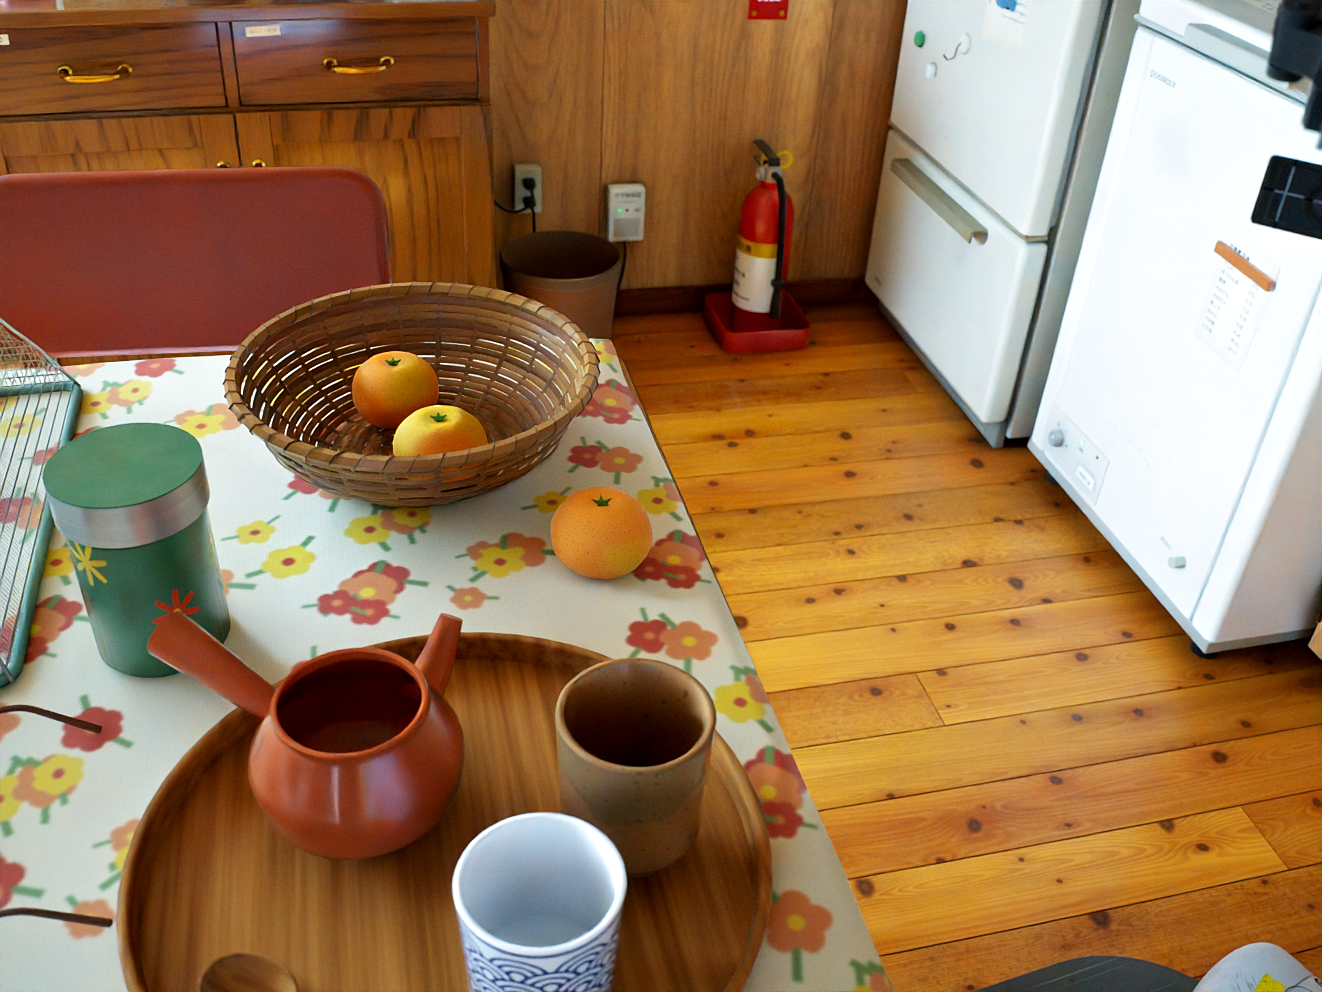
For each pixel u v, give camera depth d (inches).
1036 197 76.32
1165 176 67.52
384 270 43.55
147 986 19.92
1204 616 67.85
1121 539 75.19
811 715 65.06
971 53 82.02
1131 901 55.99
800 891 22.69
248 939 20.83
